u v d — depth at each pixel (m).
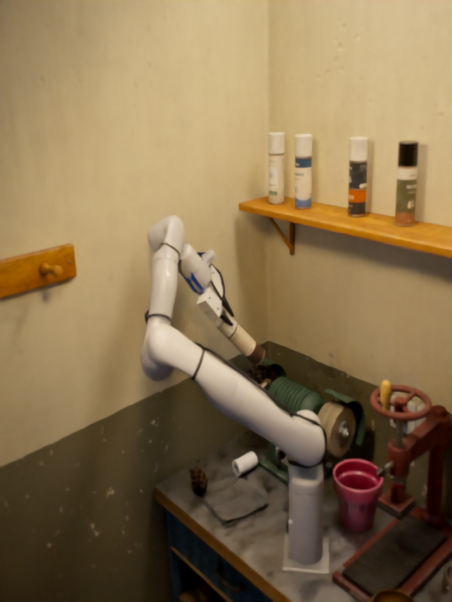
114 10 1.619
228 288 2.073
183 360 1.486
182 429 2.039
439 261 1.680
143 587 2.044
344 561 1.665
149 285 1.846
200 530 1.816
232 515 1.824
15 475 1.653
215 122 1.911
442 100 1.590
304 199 1.864
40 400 1.665
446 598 1.476
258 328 2.210
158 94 1.753
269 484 1.964
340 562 1.662
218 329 1.910
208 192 1.940
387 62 1.686
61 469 1.747
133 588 2.014
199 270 1.760
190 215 1.906
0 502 1.637
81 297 1.696
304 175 1.845
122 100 1.679
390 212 1.766
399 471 1.541
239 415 1.522
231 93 1.936
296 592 1.576
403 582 1.558
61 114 1.569
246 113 1.993
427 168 1.655
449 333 1.700
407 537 1.684
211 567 1.876
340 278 1.950
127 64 1.671
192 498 1.917
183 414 2.031
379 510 1.841
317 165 1.934
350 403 1.905
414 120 1.658
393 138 1.716
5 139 1.486
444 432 1.649
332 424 1.807
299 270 2.078
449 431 1.659
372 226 1.665
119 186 1.718
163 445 1.994
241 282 2.110
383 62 1.695
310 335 2.099
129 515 1.947
